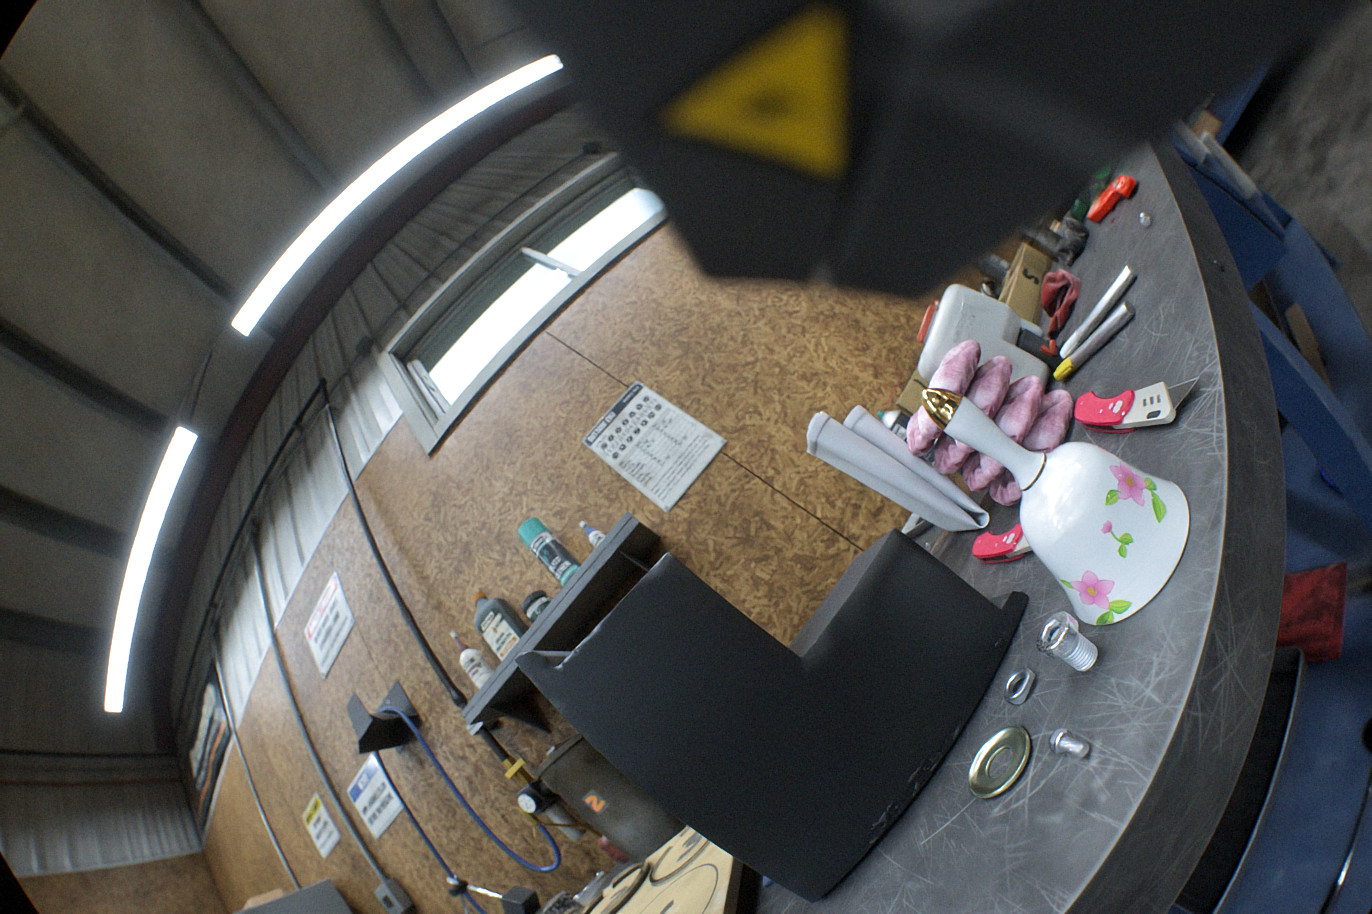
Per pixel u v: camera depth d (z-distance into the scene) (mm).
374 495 1096
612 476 962
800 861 133
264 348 1772
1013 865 60
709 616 205
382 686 819
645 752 170
